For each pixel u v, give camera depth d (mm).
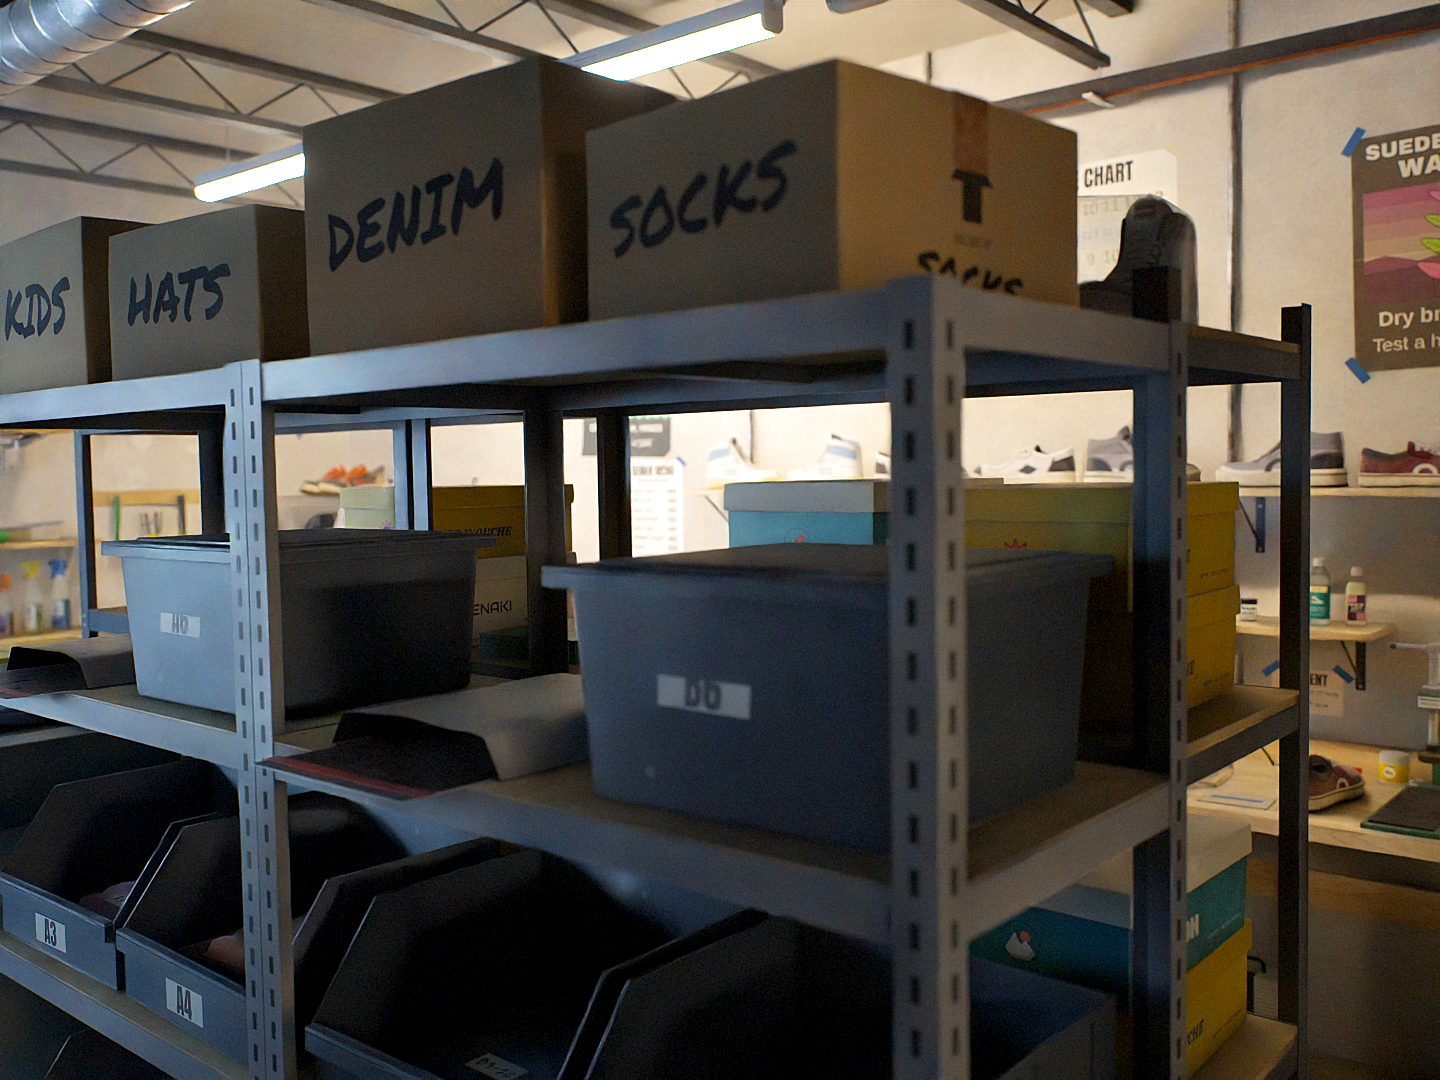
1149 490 1238
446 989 1623
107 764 2428
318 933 1599
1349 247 3136
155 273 1665
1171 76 3213
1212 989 1564
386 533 1771
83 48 2634
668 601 1098
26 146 4781
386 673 1685
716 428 4479
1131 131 3473
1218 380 1668
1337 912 3228
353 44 3705
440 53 3798
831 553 1219
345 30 3587
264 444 1473
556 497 1785
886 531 1578
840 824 1008
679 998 1328
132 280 1699
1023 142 1126
